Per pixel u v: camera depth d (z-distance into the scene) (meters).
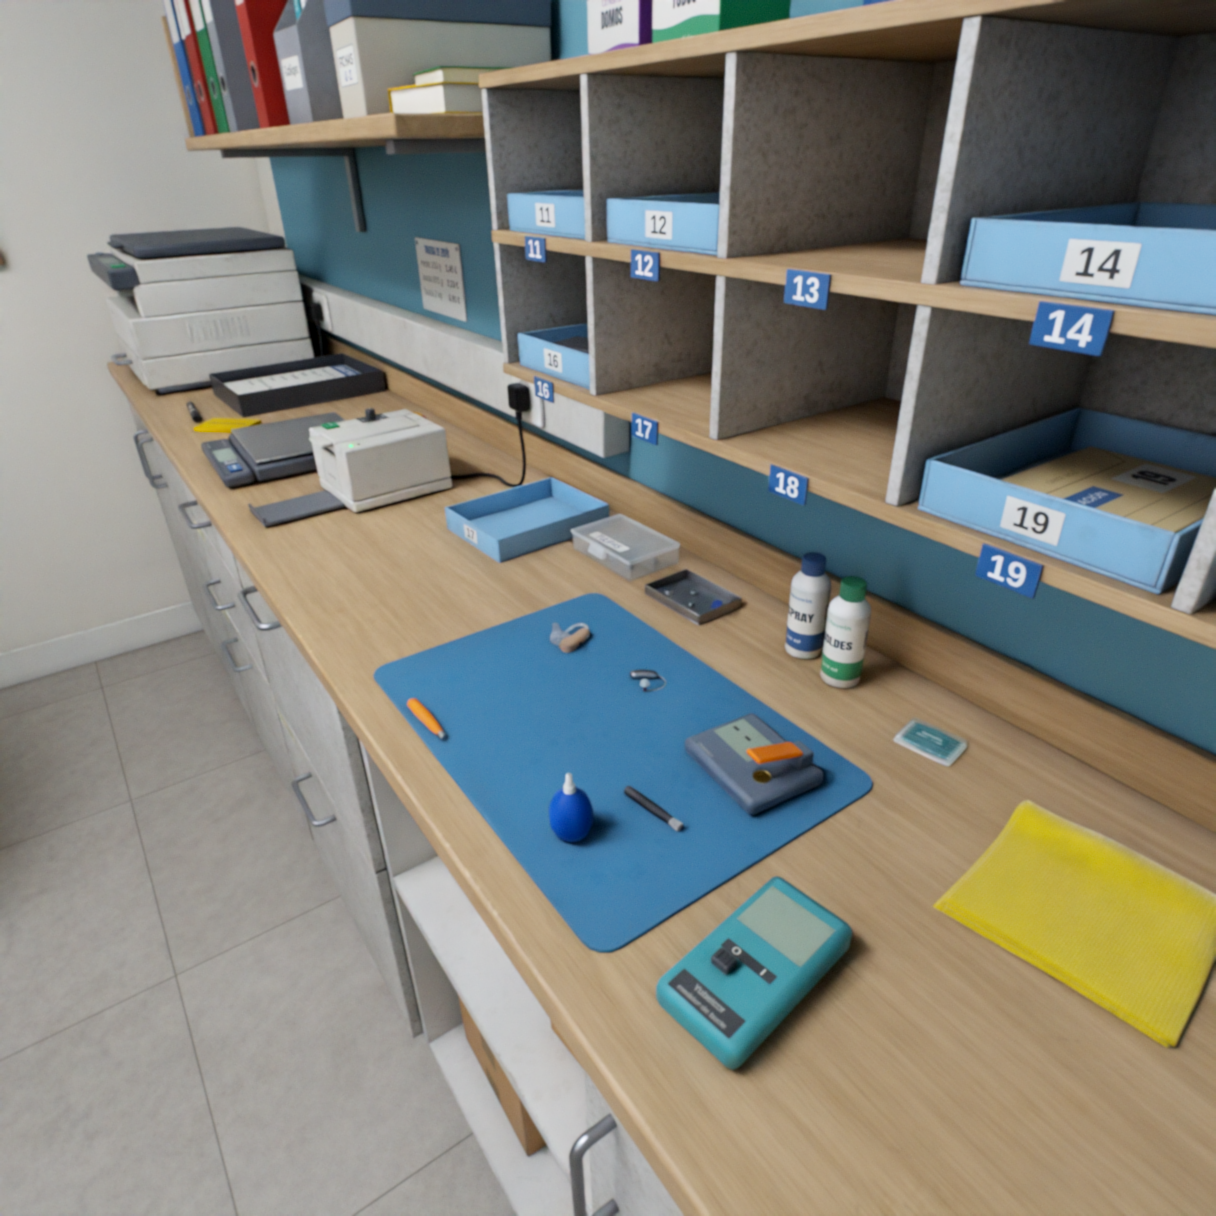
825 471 0.598
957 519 0.511
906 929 0.567
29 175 2.013
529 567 1.072
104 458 2.352
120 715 2.298
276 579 1.056
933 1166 0.435
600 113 0.683
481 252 1.359
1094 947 0.545
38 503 2.302
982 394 0.542
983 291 0.444
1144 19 0.434
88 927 1.663
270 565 1.093
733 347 0.635
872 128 0.629
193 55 1.387
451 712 0.792
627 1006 0.520
